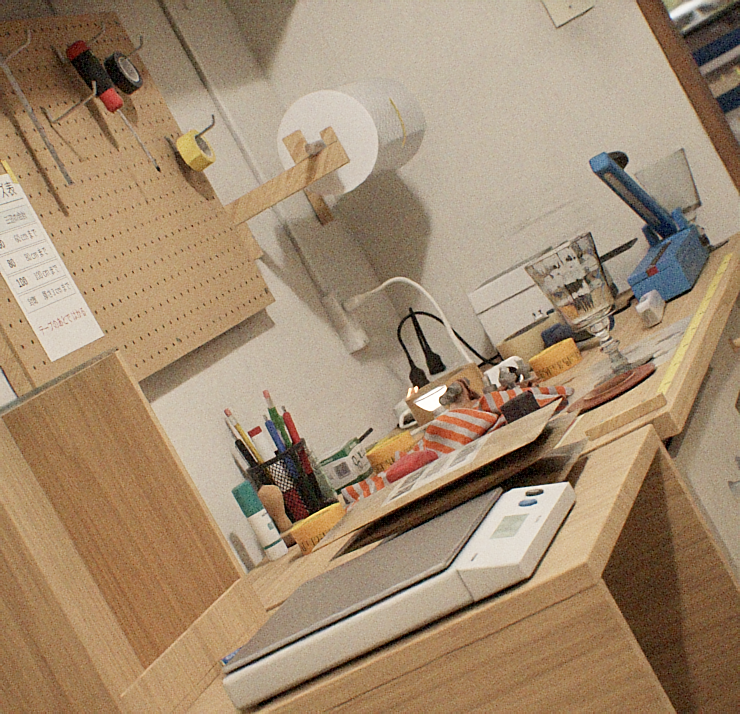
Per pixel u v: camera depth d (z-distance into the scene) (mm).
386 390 3060
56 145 2336
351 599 1513
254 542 2371
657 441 1804
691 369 2030
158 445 1888
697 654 1833
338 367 2917
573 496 1632
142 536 1912
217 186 2826
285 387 2694
